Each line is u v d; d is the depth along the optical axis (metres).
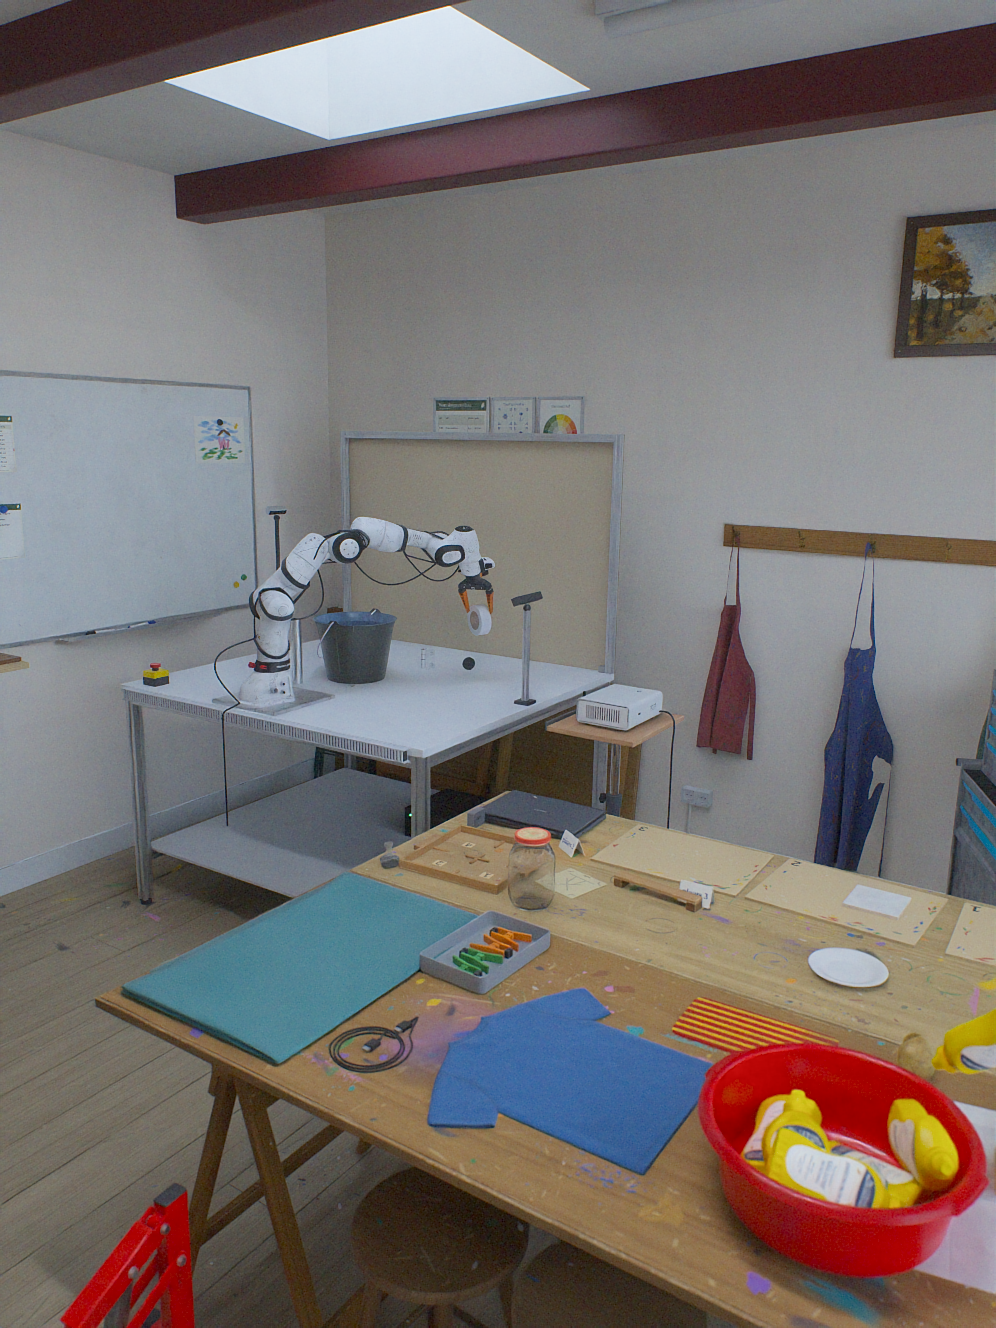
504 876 2.613
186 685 3.891
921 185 3.645
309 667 4.221
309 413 5.231
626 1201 1.514
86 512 4.229
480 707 3.639
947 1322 1.314
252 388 4.896
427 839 2.793
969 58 2.704
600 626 4.201
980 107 2.800
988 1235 1.459
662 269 4.222
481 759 4.973
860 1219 1.304
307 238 5.061
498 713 3.564
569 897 2.508
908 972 2.180
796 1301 1.343
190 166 4.225
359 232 5.036
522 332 4.632
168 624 4.571
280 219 4.901
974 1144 1.435
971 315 3.618
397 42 3.577
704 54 2.910
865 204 3.756
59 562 4.157
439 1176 1.584
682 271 4.177
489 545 4.427
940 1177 1.387
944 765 3.945
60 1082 2.962
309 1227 2.435
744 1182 1.420
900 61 2.794
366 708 3.603
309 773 5.568
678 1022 1.973
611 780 3.336
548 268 4.506
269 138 3.806
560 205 4.423
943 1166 1.371
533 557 4.318
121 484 4.351
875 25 2.689
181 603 4.698
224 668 4.180
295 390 5.129
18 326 3.896
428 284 4.866
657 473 4.389
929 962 2.223
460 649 4.610
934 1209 1.316
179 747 4.815
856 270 3.812
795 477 4.069
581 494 4.143
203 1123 2.795
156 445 4.471
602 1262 1.757
